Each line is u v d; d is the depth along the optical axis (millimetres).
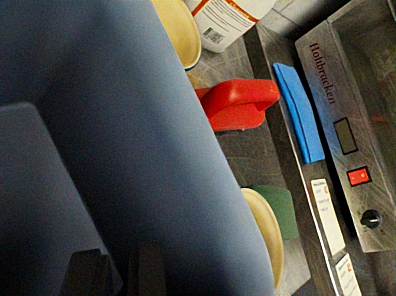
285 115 543
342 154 578
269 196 361
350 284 514
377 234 534
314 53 616
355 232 586
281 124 543
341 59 575
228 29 382
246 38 600
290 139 530
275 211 360
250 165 408
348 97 567
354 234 590
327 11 686
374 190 536
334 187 606
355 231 586
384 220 525
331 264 489
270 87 345
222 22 369
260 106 394
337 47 581
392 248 517
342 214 592
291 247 417
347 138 568
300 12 658
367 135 544
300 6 637
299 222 519
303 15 673
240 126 359
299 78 661
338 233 545
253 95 312
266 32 606
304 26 721
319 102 611
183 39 275
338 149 583
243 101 302
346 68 569
